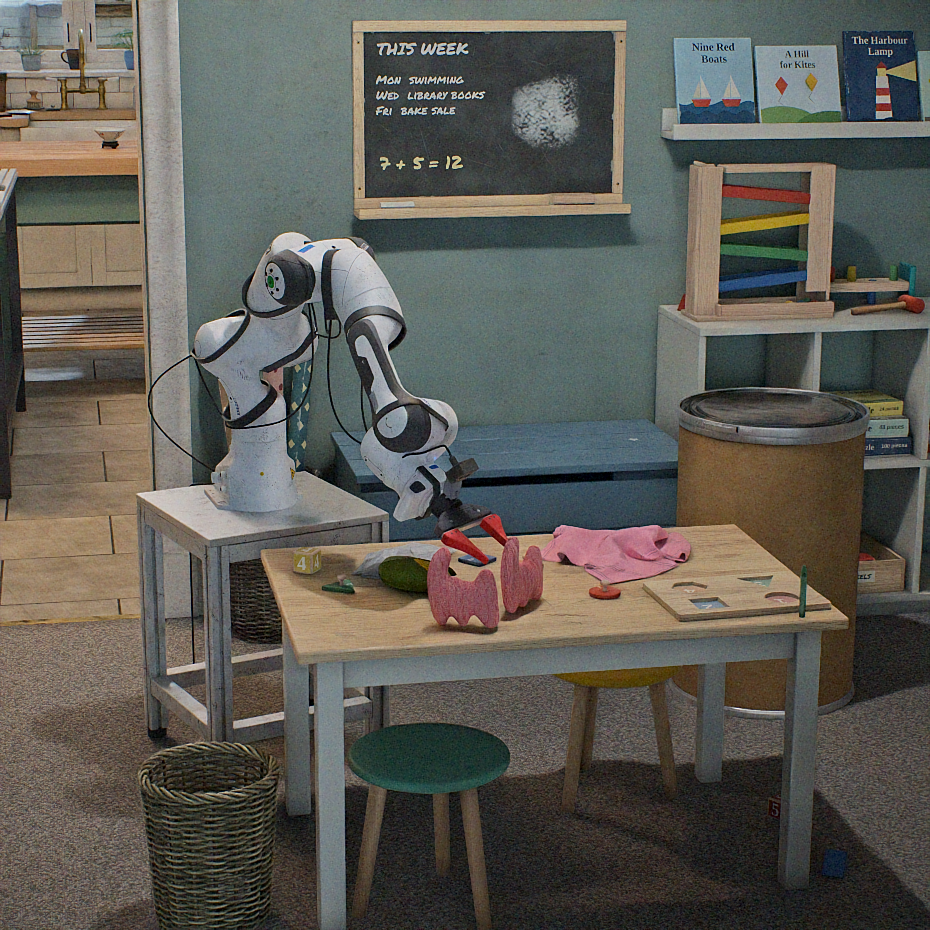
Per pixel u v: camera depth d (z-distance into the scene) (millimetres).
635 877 3583
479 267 4961
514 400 5063
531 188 4927
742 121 4931
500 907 3467
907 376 4986
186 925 3338
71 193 7302
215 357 3871
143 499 4075
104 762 4089
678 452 4418
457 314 4979
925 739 4227
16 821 3807
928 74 5037
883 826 3799
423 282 4942
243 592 4788
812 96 4971
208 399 4906
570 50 4863
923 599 5026
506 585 3371
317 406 4965
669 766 3897
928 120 5025
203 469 4947
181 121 4710
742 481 4228
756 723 4312
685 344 4845
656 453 4729
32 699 4437
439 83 4819
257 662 4298
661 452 4739
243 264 4842
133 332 7719
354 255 3575
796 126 4923
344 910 3371
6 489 6087
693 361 4789
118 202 7343
